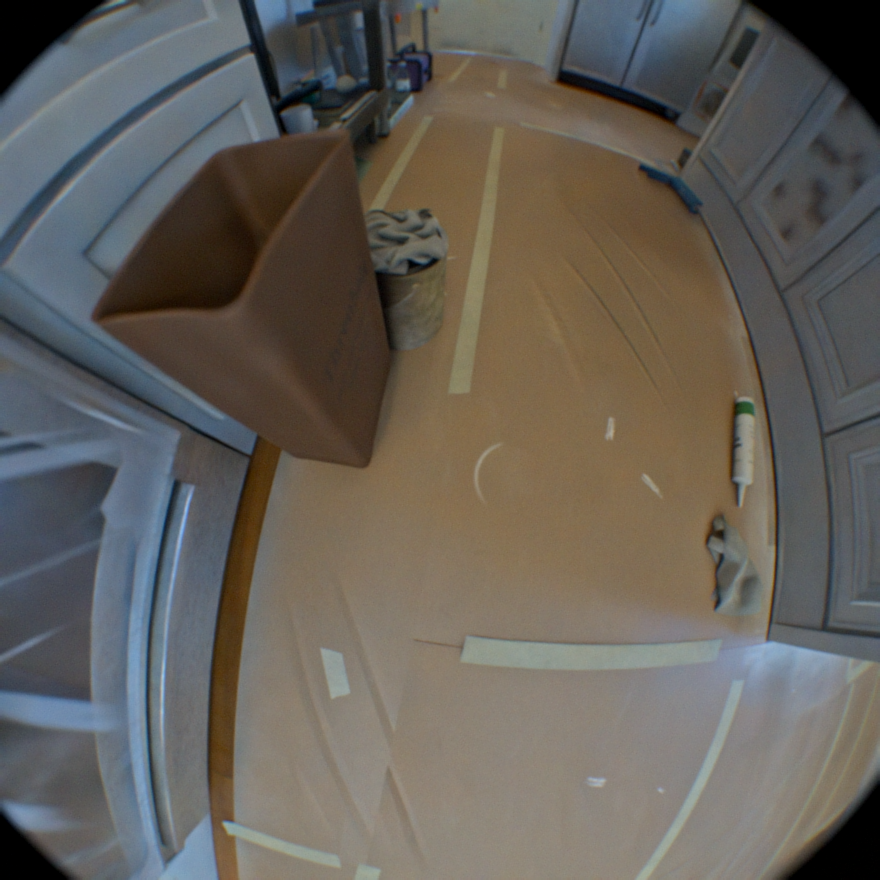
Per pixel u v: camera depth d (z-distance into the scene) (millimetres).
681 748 385
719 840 268
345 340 311
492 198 721
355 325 333
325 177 178
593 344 601
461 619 472
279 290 170
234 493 452
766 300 561
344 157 192
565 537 505
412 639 463
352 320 320
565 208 725
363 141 826
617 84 1022
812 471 426
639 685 433
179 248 199
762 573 476
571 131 904
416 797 382
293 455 507
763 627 443
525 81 1129
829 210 277
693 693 419
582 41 822
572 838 339
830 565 339
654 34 597
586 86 1211
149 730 230
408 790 386
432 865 328
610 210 738
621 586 482
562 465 536
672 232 733
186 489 311
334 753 403
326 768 394
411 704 434
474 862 329
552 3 800
